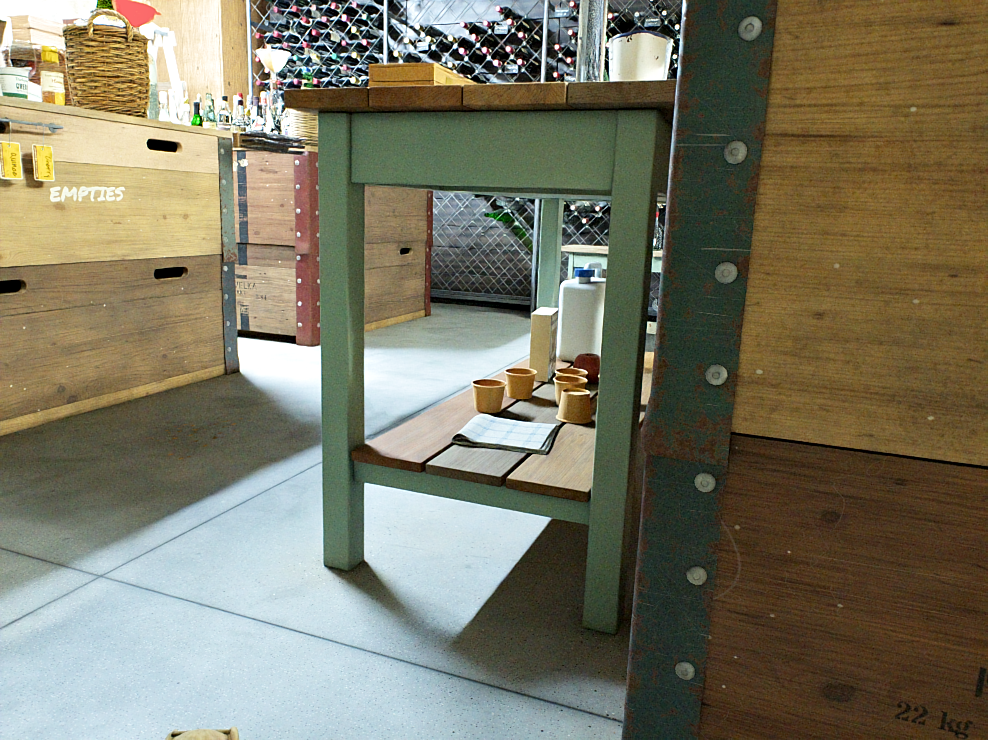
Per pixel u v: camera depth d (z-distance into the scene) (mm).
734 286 657
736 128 633
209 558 1338
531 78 4425
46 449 1870
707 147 644
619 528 1106
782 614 698
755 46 617
